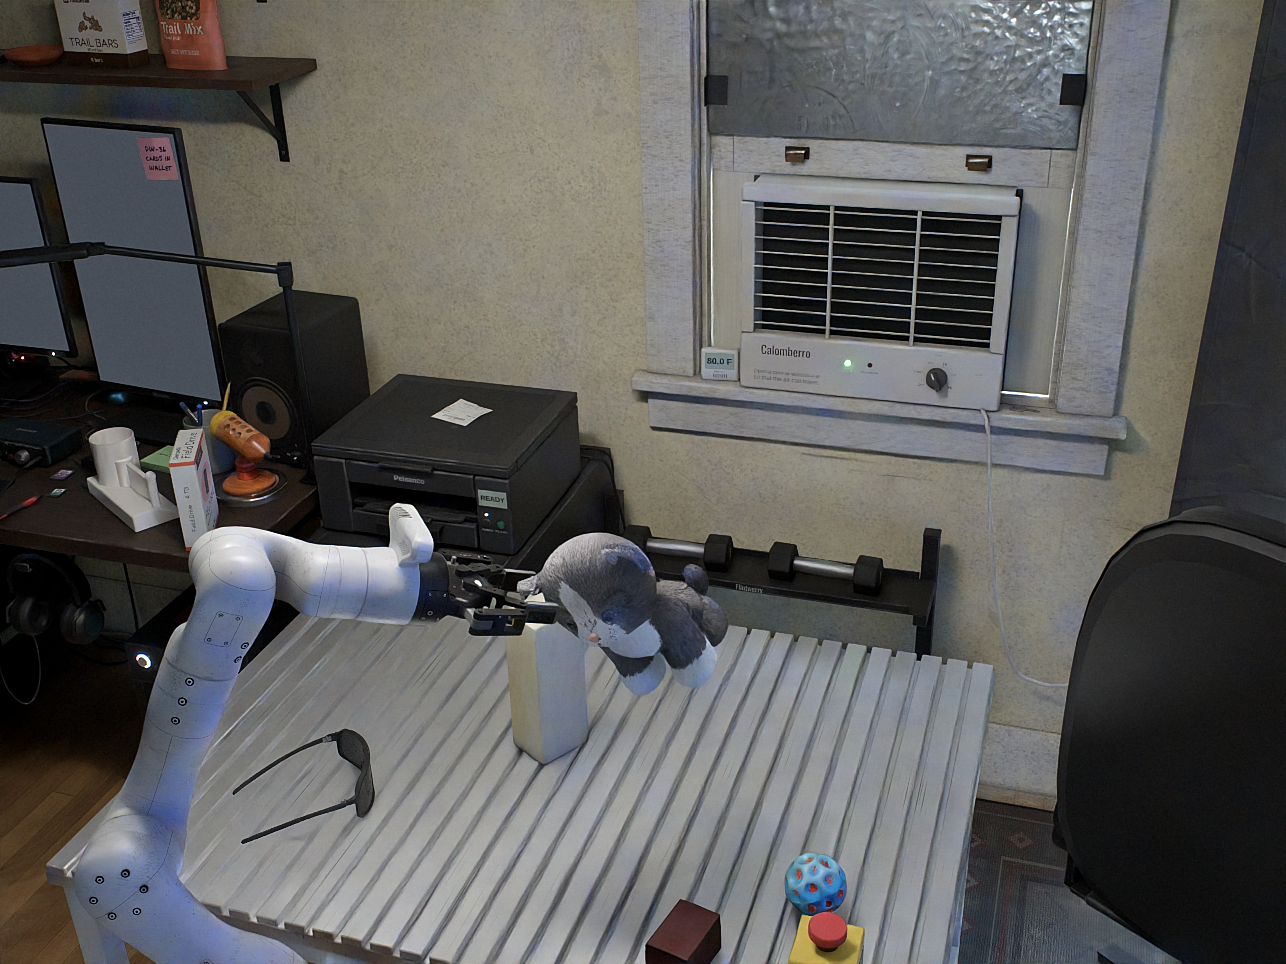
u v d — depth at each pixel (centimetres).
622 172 249.4
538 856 162.3
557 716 175.9
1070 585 257.6
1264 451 227.6
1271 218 212.8
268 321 248.5
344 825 168.2
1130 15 210.1
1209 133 215.8
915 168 237.5
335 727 186.1
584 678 177.3
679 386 259.4
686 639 143.8
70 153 252.9
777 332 249.8
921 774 175.7
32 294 270.7
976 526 258.4
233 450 241.1
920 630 262.9
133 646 252.7
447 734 184.8
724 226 253.3
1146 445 241.2
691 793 171.8
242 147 272.2
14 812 282.6
